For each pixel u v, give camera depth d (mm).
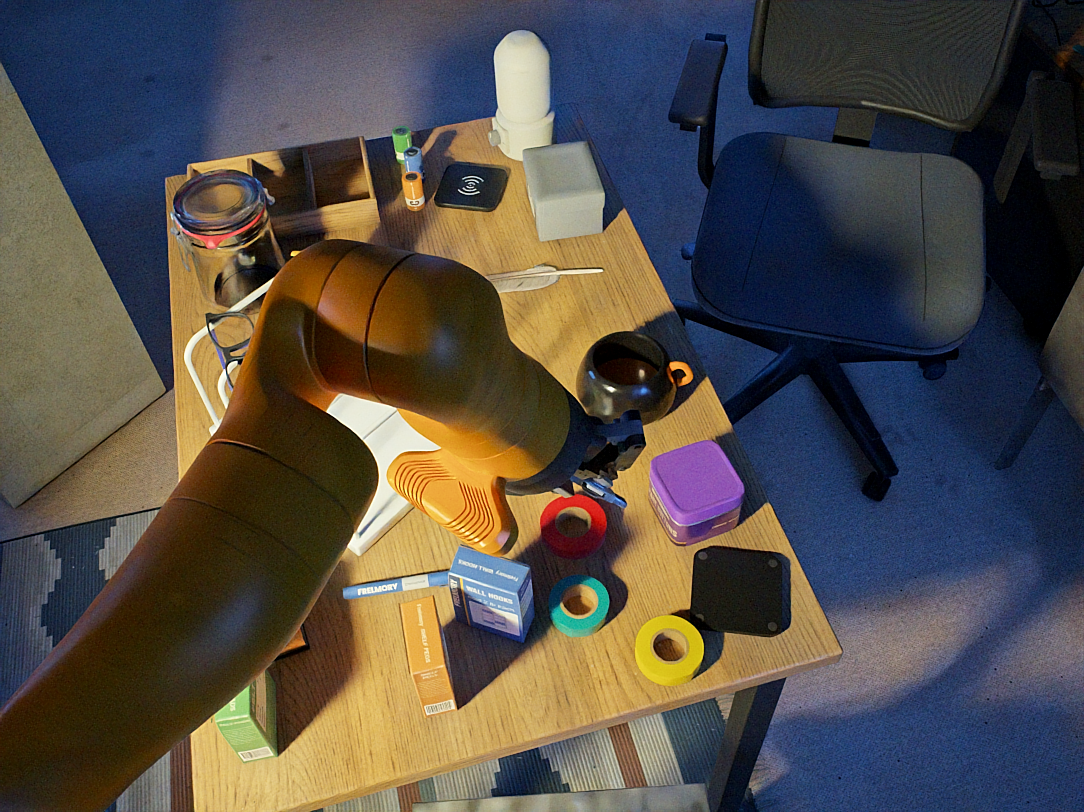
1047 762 1644
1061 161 1515
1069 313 1661
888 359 2093
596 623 981
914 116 1846
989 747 1662
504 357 487
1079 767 1638
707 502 1013
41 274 1763
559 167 1343
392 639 995
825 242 1751
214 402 1193
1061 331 1690
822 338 1710
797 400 2134
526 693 956
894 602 1832
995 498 1967
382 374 425
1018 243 2140
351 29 3099
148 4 3225
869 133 1964
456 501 588
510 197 1414
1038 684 1728
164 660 352
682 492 1021
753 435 2079
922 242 1740
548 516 1059
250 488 375
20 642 1823
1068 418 2084
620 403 1115
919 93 1808
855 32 1756
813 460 2035
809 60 1801
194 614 355
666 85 2868
